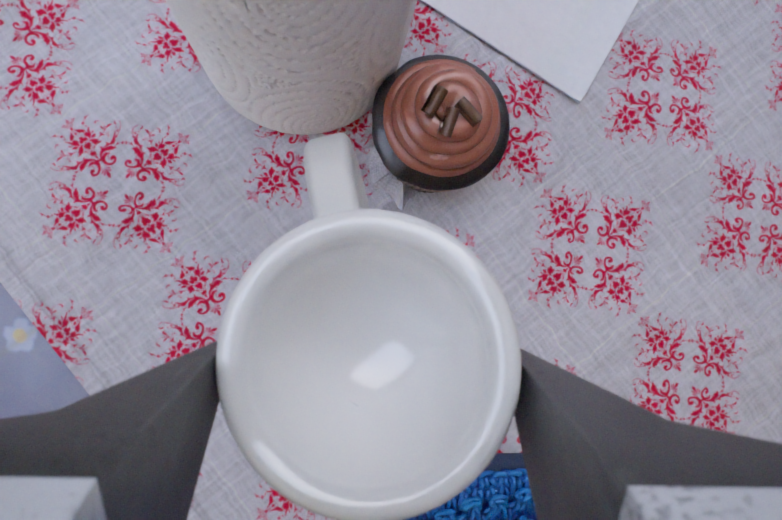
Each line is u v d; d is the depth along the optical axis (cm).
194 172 28.2
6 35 27.7
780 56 31.7
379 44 20.6
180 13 18.6
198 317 27.8
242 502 27.5
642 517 6.6
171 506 9.4
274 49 18.2
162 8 28.6
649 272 30.2
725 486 7.3
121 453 7.5
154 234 27.8
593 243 30.0
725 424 30.0
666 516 6.5
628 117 30.3
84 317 27.3
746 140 31.1
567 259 29.8
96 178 27.8
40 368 27.1
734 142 31.0
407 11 20.5
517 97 29.5
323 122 26.7
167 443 9.1
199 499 27.3
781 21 31.8
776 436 30.3
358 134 29.1
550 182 29.6
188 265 27.9
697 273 30.4
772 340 30.5
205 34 18.9
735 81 31.3
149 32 28.4
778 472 7.6
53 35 28.0
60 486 6.7
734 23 31.5
